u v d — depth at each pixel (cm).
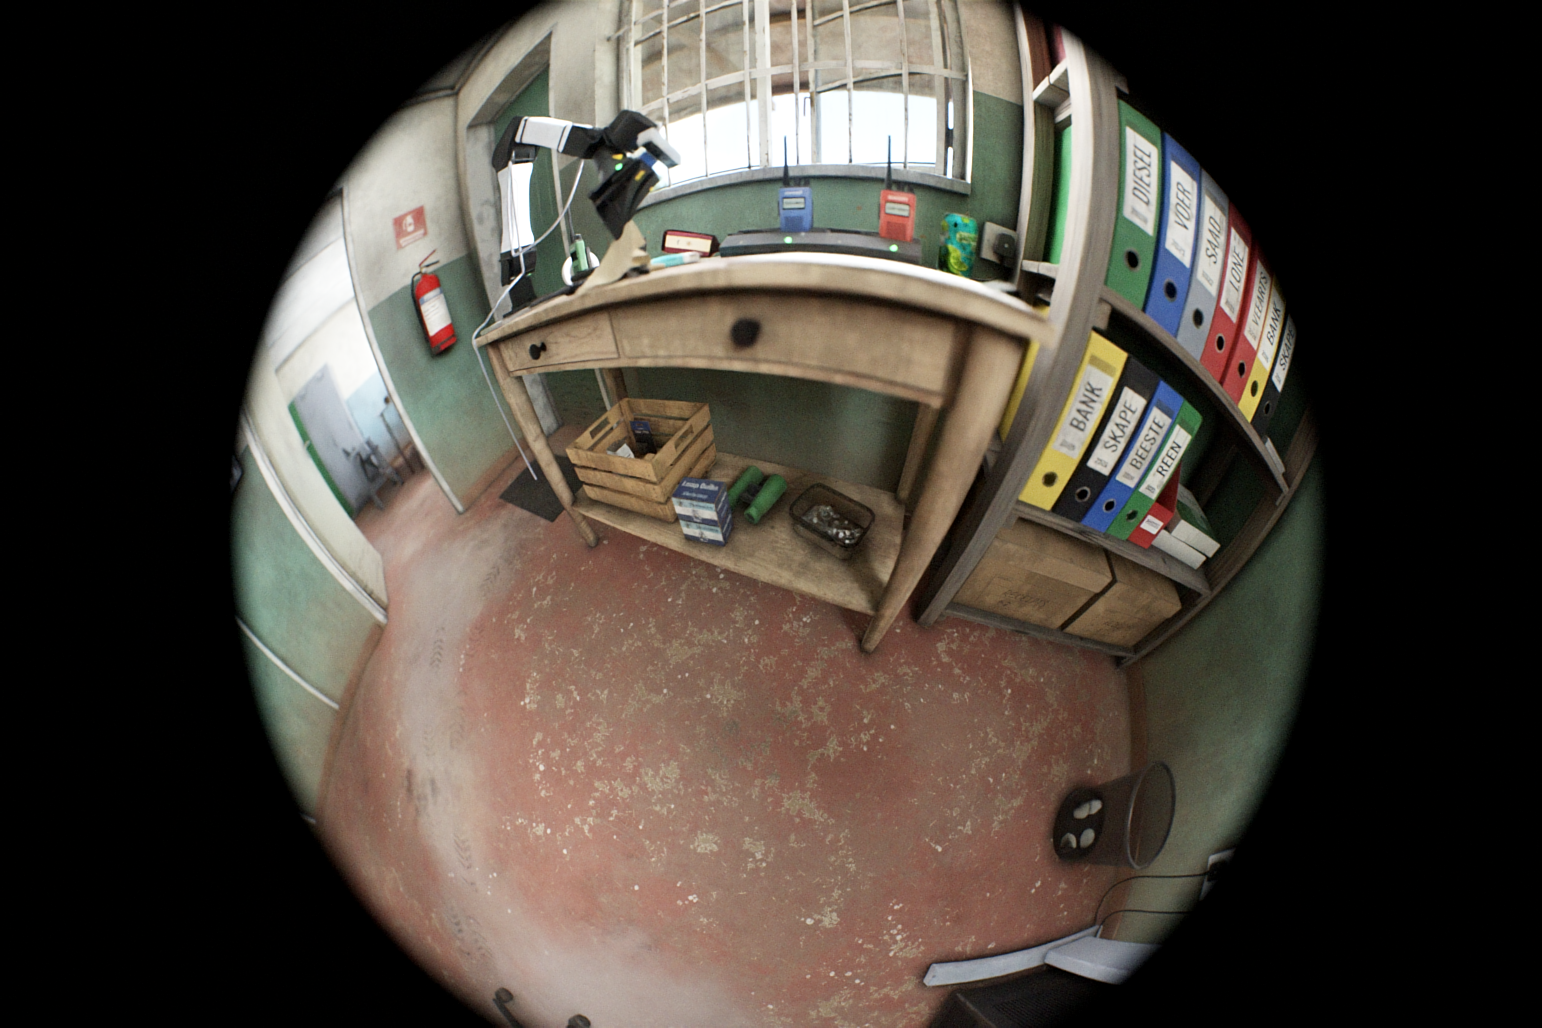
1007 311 18.3
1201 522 28.1
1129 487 32.9
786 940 30.8
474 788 42.3
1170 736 26.4
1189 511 30.6
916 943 25.9
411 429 76.0
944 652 76.0
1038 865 30.9
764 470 94.8
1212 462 26.7
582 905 30.1
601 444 86.9
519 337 43.7
